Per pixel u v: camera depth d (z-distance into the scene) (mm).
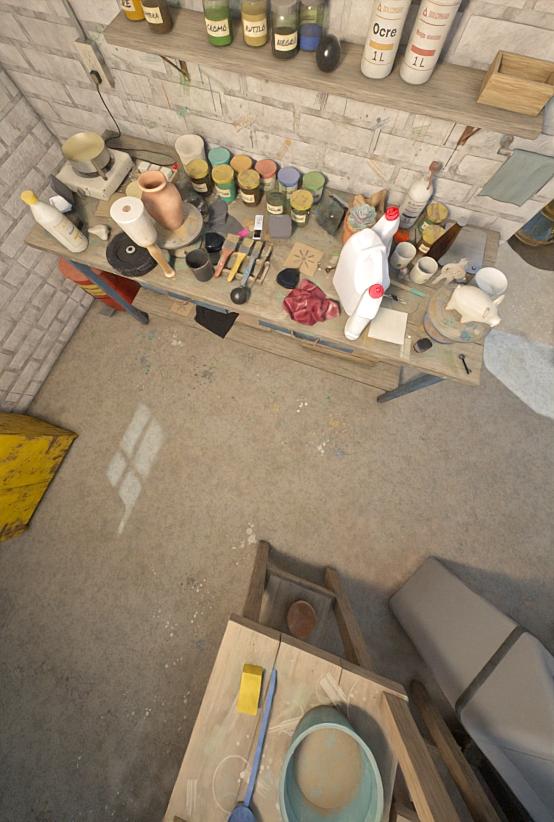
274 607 1174
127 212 748
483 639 976
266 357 1846
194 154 1084
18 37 1017
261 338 1671
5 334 1487
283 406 1751
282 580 1202
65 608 1446
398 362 962
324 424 1718
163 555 1515
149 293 1762
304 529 1550
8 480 1315
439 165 879
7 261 1388
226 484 1619
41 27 960
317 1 642
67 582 1479
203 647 1398
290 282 984
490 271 979
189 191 1156
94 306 1959
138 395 1773
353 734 641
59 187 1049
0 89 1163
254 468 1644
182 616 1435
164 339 1885
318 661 752
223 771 690
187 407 1750
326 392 1777
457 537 1538
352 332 906
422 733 1302
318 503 1589
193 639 1407
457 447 1677
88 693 1346
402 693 736
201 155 1111
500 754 772
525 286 2001
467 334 853
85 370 1822
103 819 1222
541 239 2006
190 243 965
